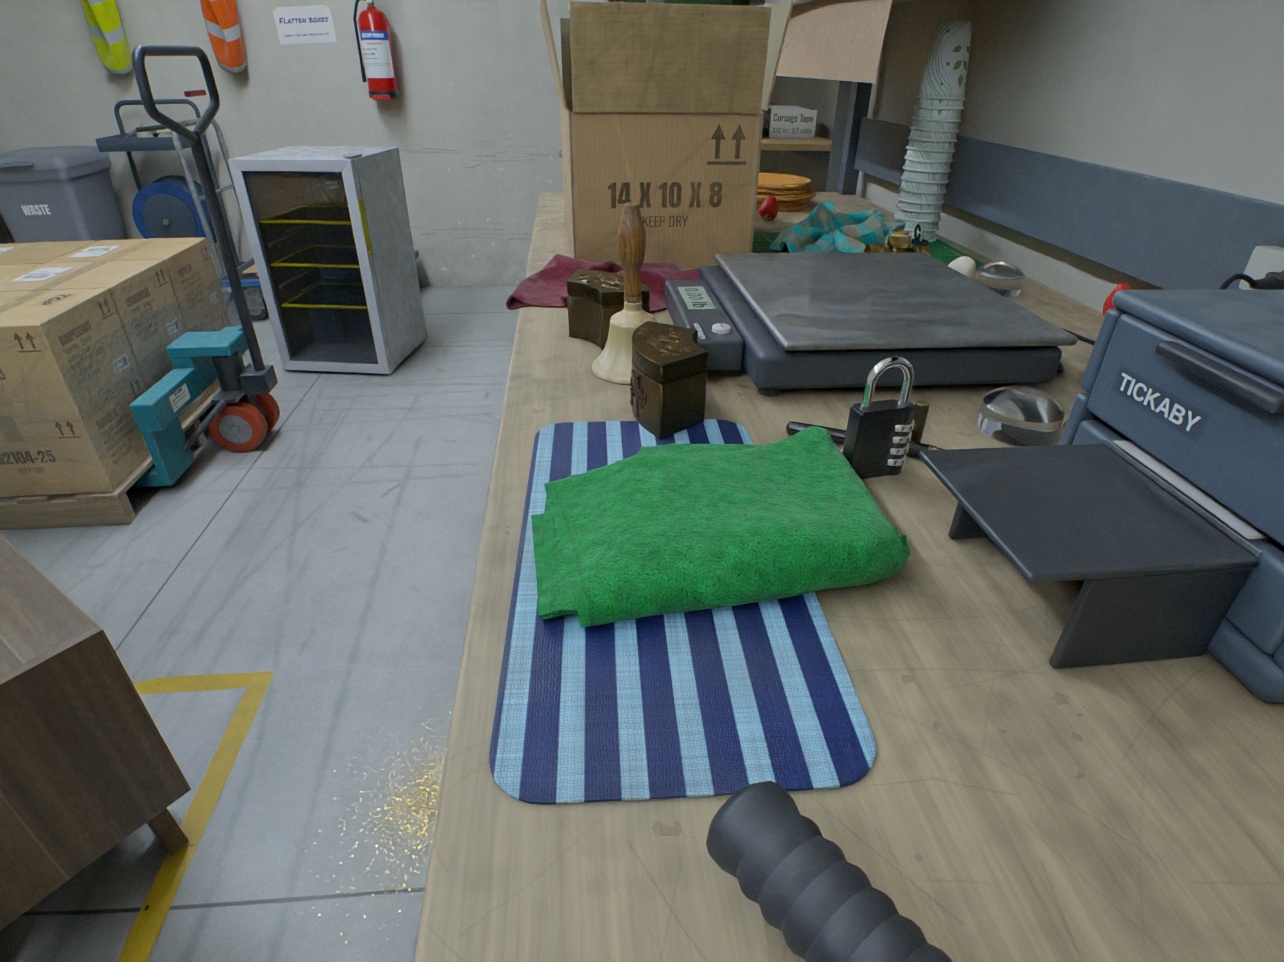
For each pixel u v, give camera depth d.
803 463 0.475
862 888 0.222
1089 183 0.881
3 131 3.438
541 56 3.546
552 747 0.314
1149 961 0.240
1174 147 0.794
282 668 1.536
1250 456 0.337
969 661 0.365
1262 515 0.331
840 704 0.337
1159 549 0.340
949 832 0.283
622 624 0.384
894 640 0.378
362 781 1.299
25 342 1.709
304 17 3.346
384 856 1.175
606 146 0.945
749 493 0.444
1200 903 0.257
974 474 0.400
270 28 3.354
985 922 0.252
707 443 0.564
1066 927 0.250
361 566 1.850
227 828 1.210
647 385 0.560
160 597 1.729
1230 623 0.356
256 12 3.313
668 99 0.920
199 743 1.361
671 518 0.419
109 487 1.944
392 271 2.896
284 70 3.454
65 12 3.212
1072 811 0.291
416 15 3.394
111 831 0.953
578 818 0.287
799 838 0.234
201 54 1.958
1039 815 0.289
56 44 3.275
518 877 0.265
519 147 3.761
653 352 0.561
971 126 1.204
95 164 3.359
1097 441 0.441
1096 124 0.914
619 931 0.249
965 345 0.627
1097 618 0.342
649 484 0.451
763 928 0.250
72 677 0.852
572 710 0.332
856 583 0.402
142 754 0.961
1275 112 0.669
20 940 1.031
